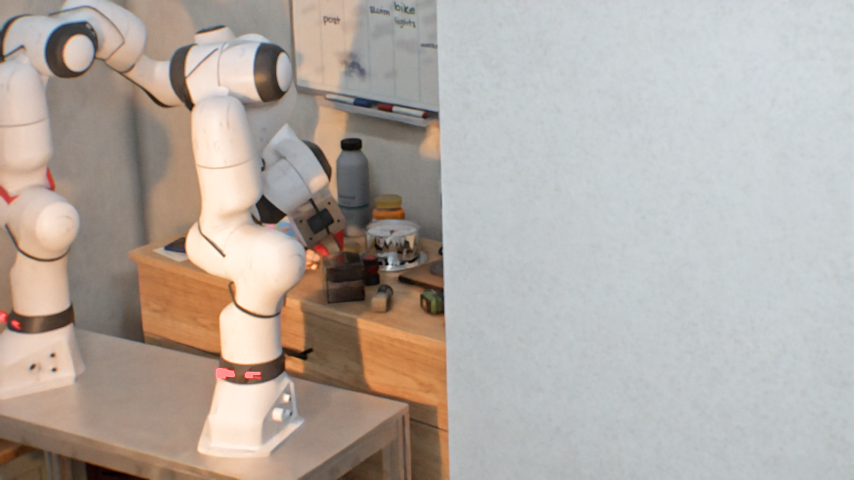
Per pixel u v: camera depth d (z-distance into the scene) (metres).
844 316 1.783
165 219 4.641
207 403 3.460
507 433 2.125
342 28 4.033
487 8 1.974
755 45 1.767
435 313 3.577
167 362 3.659
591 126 1.924
